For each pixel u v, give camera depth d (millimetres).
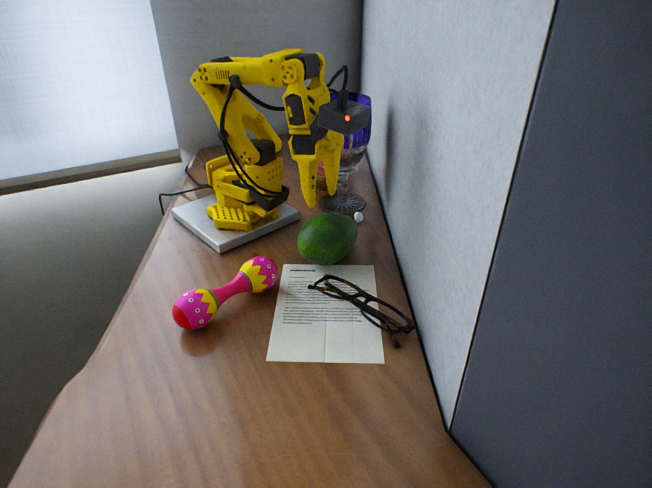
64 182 835
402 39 572
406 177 563
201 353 477
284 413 412
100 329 1111
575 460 276
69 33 734
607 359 237
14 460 1183
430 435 391
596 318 236
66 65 753
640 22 182
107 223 988
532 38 234
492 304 305
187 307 481
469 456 381
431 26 432
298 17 962
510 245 277
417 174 503
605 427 250
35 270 965
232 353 476
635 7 183
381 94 758
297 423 403
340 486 354
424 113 465
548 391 281
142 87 824
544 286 262
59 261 980
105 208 970
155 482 359
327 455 376
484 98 301
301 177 547
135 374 454
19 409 1115
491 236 294
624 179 205
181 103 937
